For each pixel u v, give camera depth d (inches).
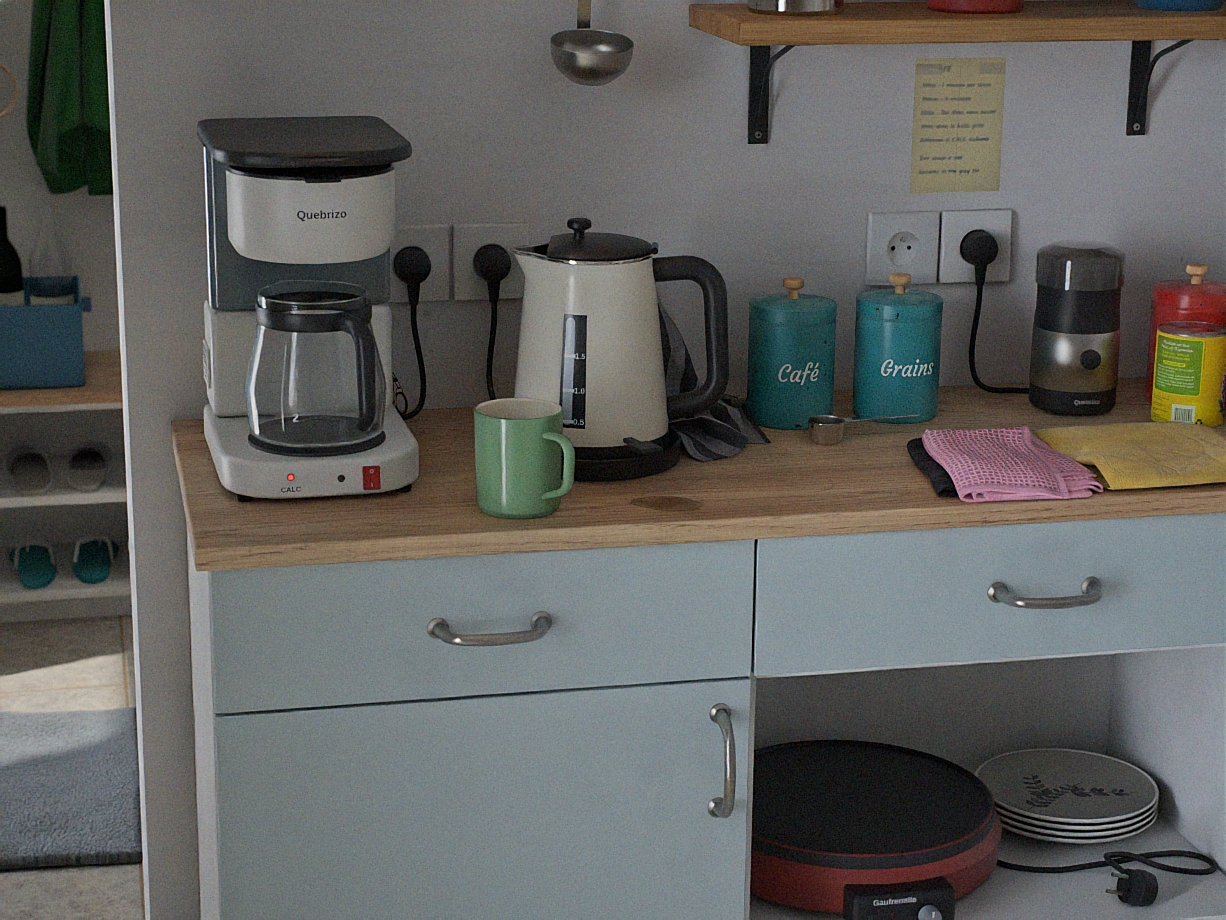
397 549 84.91
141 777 111.56
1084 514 90.58
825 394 99.95
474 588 86.38
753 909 98.53
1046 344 102.01
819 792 103.06
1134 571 92.16
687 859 91.13
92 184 183.21
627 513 87.96
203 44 96.70
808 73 102.59
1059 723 112.78
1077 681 112.41
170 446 100.67
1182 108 106.82
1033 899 99.76
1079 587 91.81
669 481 92.12
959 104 104.44
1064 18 95.97
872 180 104.48
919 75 103.66
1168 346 100.24
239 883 87.33
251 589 84.54
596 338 91.18
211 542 84.01
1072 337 101.28
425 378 100.98
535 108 100.37
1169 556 92.33
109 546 186.91
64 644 176.99
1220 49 106.49
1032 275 107.32
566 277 91.01
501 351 102.78
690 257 92.80
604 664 88.28
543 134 100.73
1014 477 90.37
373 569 85.35
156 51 96.36
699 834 90.97
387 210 87.90
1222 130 107.53
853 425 100.63
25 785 150.77
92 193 183.27
